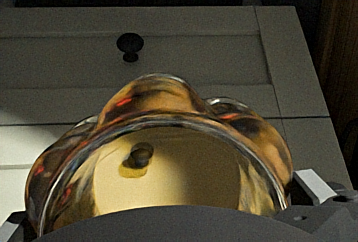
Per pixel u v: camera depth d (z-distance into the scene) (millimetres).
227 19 985
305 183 191
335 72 1120
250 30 969
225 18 986
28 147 770
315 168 774
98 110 824
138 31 950
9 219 192
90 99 837
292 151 792
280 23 985
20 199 724
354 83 1022
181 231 73
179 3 1169
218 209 84
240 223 79
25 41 929
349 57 1044
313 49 1209
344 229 144
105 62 906
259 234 76
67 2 1144
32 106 821
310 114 842
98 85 870
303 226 135
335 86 1121
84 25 952
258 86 876
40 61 899
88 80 876
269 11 1007
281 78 891
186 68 907
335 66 1119
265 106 848
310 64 917
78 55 913
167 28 959
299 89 877
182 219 78
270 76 897
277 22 987
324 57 1148
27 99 830
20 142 775
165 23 968
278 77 892
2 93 836
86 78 879
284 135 812
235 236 74
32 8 975
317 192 180
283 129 820
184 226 75
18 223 187
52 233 82
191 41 952
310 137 811
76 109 822
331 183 203
